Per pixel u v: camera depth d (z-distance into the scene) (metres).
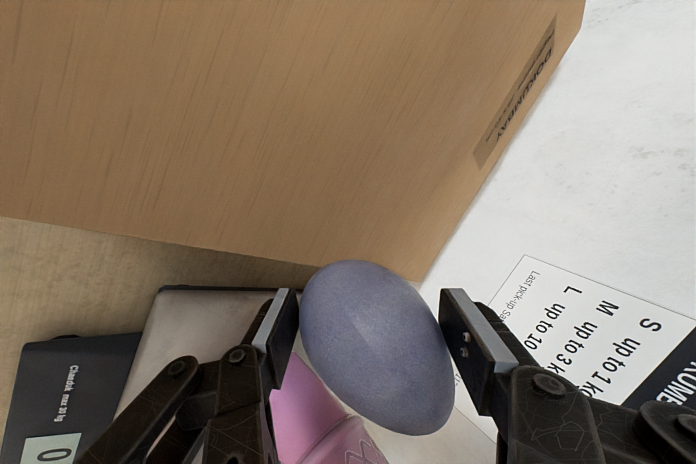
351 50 0.107
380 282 0.092
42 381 0.139
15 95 0.059
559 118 0.277
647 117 0.232
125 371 0.157
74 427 0.158
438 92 0.158
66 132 0.067
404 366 0.079
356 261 0.107
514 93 0.227
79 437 0.162
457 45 0.148
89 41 0.062
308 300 0.101
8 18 0.054
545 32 0.209
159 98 0.075
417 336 0.082
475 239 0.313
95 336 0.155
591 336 0.230
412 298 0.091
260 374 0.071
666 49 0.232
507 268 0.285
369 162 0.148
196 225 0.101
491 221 0.304
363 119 0.130
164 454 0.069
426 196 0.215
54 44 0.059
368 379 0.081
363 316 0.084
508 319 0.274
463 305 0.081
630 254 0.225
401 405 0.080
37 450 0.154
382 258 0.219
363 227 0.177
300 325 0.105
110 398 0.160
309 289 0.105
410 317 0.085
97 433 0.167
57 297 0.141
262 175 0.109
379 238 0.199
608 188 0.241
